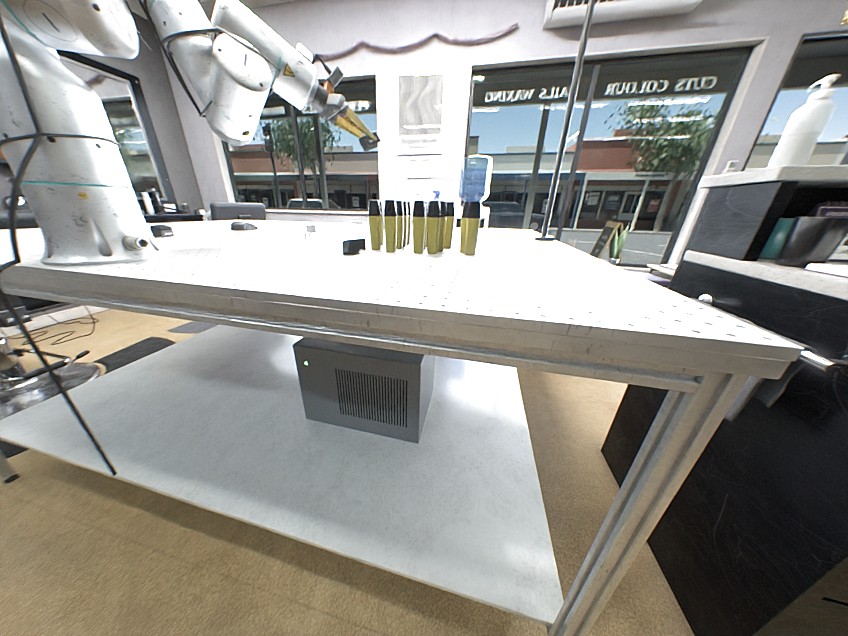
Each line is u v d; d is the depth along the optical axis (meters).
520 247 0.729
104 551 0.777
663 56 2.005
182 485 0.736
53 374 0.427
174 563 0.754
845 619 0.461
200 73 0.571
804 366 0.490
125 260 0.452
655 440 0.297
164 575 0.730
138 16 2.528
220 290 0.332
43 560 0.755
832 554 0.430
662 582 0.735
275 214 3.137
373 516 0.671
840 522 0.425
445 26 2.156
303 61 0.598
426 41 2.194
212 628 0.640
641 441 0.894
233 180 3.206
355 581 0.725
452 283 0.364
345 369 0.833
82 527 0.833
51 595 0.688
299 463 0.805
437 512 0.682
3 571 0.731
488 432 0.930
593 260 0.557
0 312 1.154
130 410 0.997
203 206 3.311
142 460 0.805
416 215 0.563
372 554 0.597
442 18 2.142
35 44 0.368
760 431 0.550
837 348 0.449
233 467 0.789
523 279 0.395
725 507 0.603
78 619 0.650
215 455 0.825
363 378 0.829
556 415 1.328
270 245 0.675
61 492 0.932
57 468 1.016
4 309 1.167
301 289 0.325
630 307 0.286
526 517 0.675
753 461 0.556
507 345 0.277
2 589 0.697
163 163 2.835
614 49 1.988
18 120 0.359
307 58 0.622
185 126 2.979
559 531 0.848
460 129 2.399
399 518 0.668
